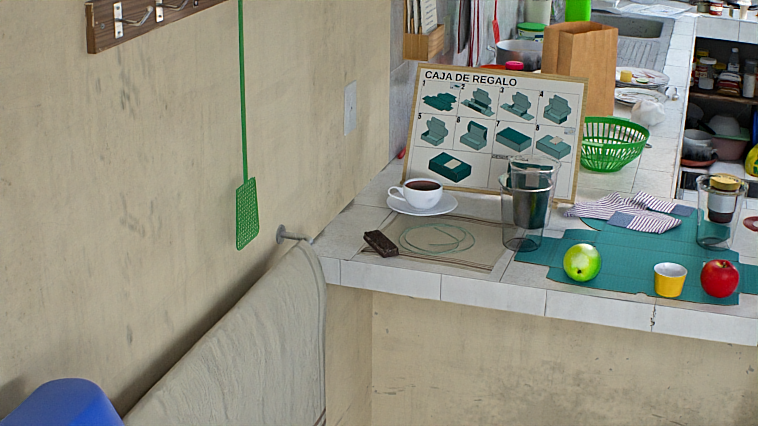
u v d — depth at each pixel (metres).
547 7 4.102
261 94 1.846
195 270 1.688
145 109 1.461
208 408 1.551
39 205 1.241
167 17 1.449
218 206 1.740
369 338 2.715
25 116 1.186
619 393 2.566
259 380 1.723
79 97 1.293
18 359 1.234
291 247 1.933
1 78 1.129
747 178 5.003
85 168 1.331
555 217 2.333
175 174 1.577
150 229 1.525
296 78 1.993
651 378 2.521
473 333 2.636
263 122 1.872
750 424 2.478
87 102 1.313
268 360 1.748
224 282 1.804
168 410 1.452
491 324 2.609
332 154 2.251
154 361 1.588
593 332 2.526
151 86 1.467
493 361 2.648
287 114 1.976
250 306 1.718
